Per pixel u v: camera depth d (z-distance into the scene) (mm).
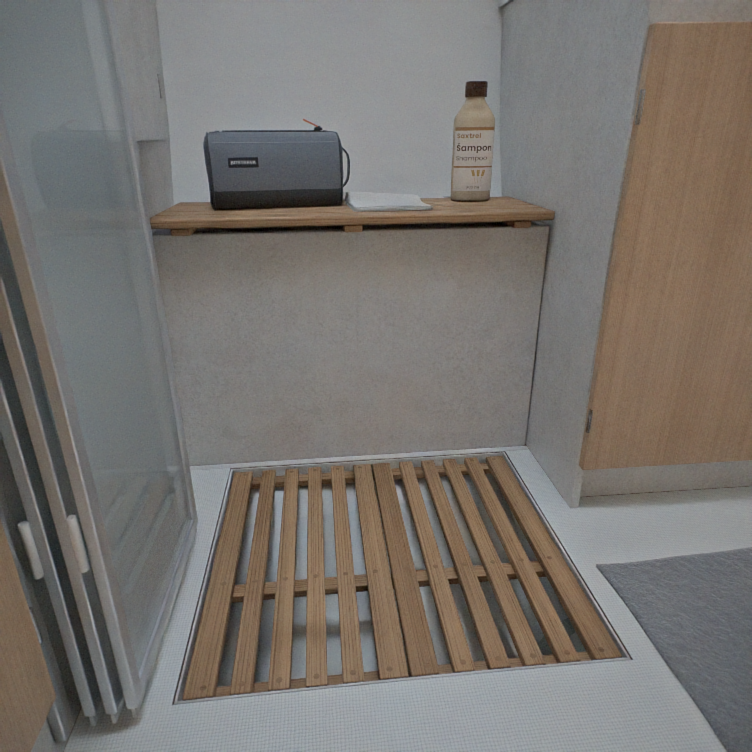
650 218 779
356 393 1092
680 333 852
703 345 864
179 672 692
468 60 1226
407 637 737
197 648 725
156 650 699
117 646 584
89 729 629
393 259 998
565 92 927
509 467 1124
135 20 926
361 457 1140
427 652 716
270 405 1083
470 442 1162
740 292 836
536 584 822
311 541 911
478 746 607
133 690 610
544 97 1010
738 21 712
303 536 1042
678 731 622
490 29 1219
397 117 1231
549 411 1051
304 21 1171
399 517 965
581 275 898
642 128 732
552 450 1046
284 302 1008
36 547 524
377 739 614
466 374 1101
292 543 907
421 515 970
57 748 595
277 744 610
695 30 694
